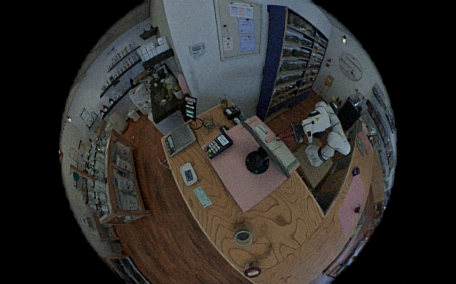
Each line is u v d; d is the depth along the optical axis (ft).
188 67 2.341
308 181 2.356
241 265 1.394
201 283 2.369
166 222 4.511
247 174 1.927
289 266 1.134
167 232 4.217
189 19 1.034
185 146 2.727
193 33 1.490
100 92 3.677
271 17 1.332
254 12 1.198
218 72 3.022
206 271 3.021
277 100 5.518
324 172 2.346
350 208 1.397
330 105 1.804
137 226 4.125
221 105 3.252
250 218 1.966
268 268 1.244
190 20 1.076
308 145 2.780
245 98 4.906
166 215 4.710
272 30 1.870
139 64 5.410
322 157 2.116
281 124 6.850
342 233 1.062
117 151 4.542
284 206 1.996
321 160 2.200
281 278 0.922
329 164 2.422
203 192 2.283
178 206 4.974
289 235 1.641
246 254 1.551
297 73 4.155
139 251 3.043
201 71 2.681
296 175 2.278
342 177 2.145
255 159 1.912
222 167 2.017
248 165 1.970
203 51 2.073
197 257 3.545
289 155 1.926
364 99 2.631
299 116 7.128
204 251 3.767
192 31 1.421
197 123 3.153
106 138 3.764
